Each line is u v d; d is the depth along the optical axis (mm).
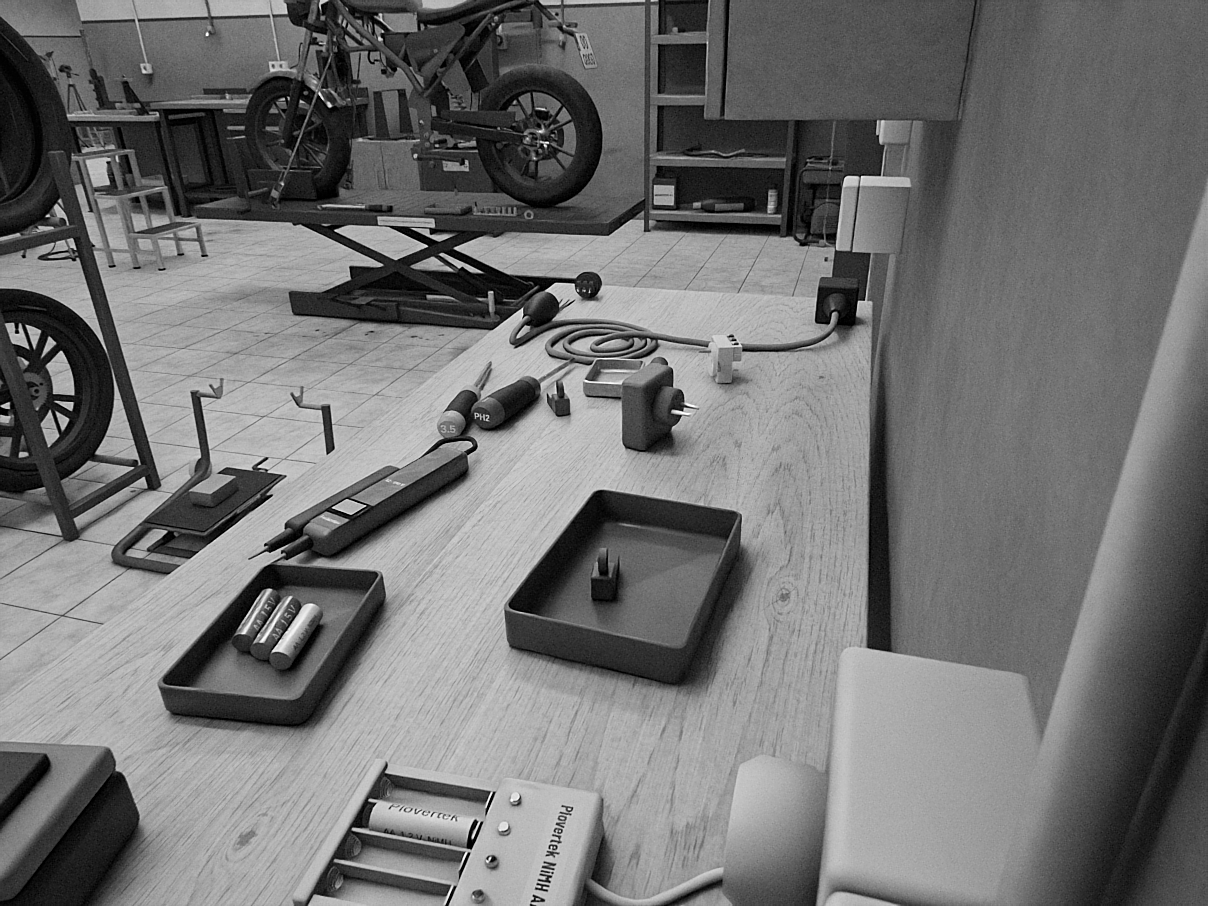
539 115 3903
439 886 362
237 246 5964
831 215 5560
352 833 387
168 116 6738
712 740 459
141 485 2677
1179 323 102
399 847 384
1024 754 191
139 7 7030
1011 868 148
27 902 341
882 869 165
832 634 539
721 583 574
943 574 374
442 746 459
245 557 634
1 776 366
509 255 5553
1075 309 210
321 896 356
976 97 453
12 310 2341
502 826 374
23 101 2239
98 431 2616
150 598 588
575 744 458
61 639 1977
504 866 360
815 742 456
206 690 470
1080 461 191
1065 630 187
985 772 186
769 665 513
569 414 870
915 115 522
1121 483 114
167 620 565
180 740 466
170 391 3420
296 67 6866
